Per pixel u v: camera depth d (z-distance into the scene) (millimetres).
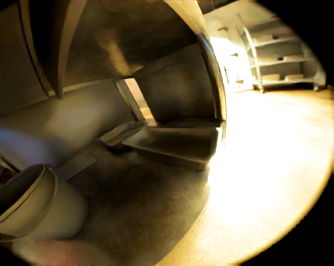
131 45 288
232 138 498
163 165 293
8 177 807
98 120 769
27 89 152
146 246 77
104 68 466
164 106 694
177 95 565
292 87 610
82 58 279
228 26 681
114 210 177
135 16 126
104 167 383
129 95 957
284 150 223
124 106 928
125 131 755
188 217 115
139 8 98
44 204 106
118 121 896
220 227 133
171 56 404
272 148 277
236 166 322
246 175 257
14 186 157
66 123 610
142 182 251
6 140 357
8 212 51
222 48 1061
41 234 66
